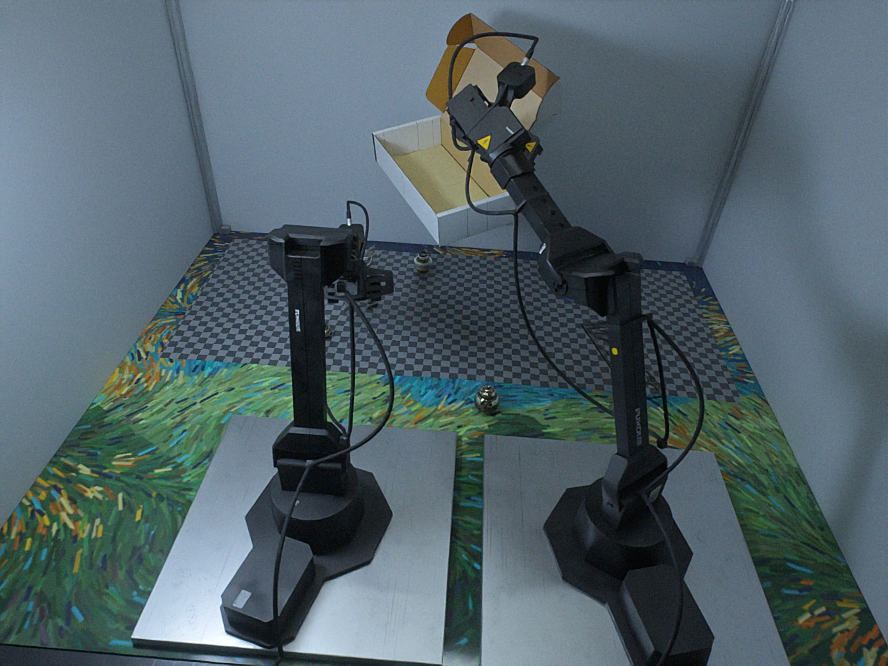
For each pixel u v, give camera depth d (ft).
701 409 2.537
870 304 3.057
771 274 4.059
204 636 2.621
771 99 4.237
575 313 4.647
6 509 3.063
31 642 2.623
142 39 3.982
